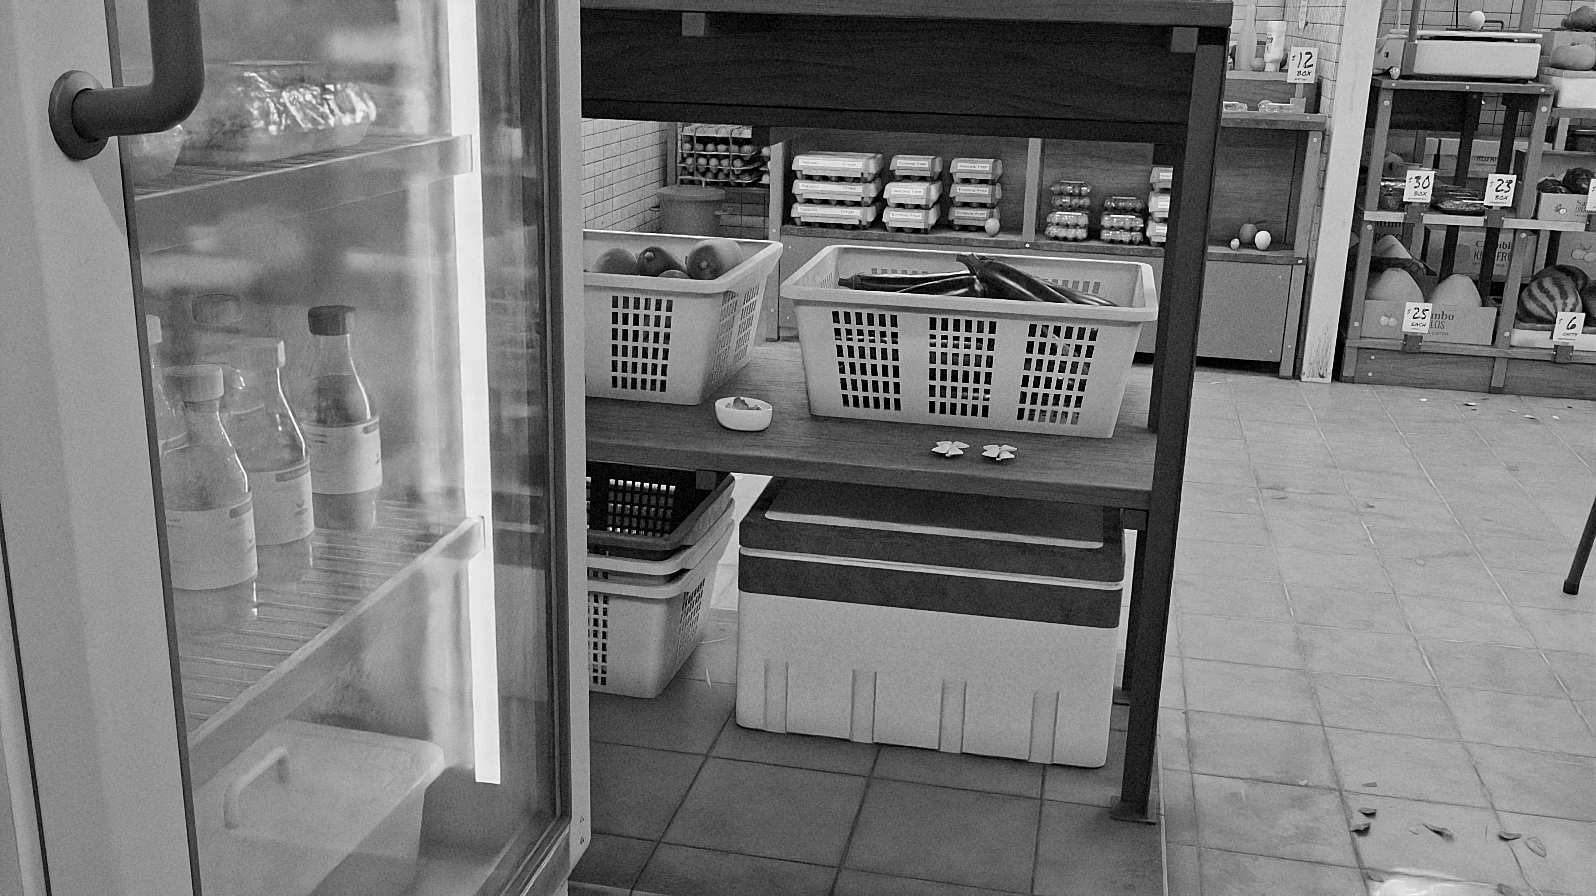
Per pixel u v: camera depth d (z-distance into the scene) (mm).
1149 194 4561
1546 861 1920
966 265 2052
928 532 1798
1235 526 3136
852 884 1562
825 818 1686
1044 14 1483
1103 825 1688
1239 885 1848
